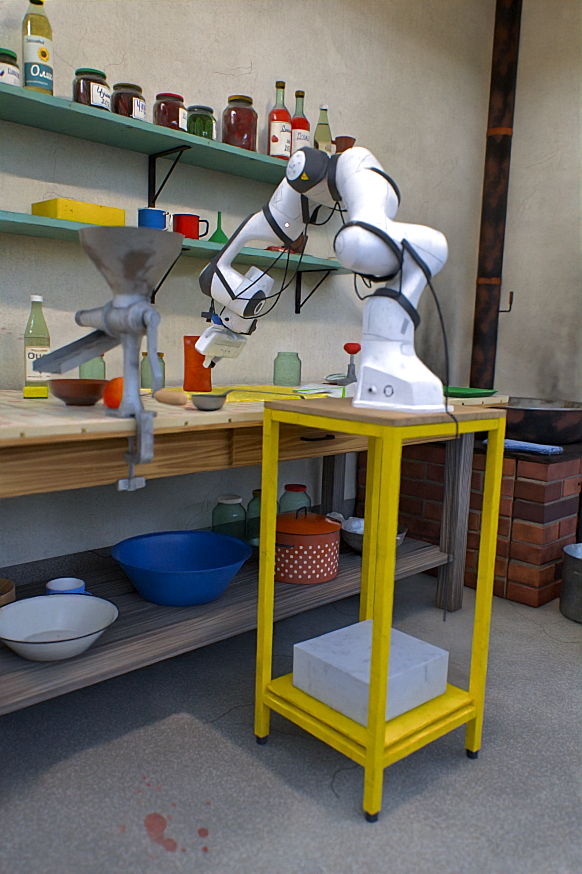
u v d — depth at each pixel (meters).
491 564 1.587
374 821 1.421
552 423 2.847
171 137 2.064
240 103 2.399
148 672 2.020
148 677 1.990
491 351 3.546
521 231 3.598
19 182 2.007
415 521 2.974
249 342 2.671
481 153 3.577
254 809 1.449
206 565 2.182
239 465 1.750
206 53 2.382
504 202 3.451
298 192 1.692
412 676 1.554
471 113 3.474
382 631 1.359
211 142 2.159
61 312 2.141
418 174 3.247
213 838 1.361
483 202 3.483
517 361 3.666
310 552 2.148
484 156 3.598
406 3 3.045
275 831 1.386
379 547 1.348
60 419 1.382
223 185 2.498
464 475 2.489
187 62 2.335
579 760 1.660
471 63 3.423
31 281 2.066
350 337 3.063
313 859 1.315
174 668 2.049
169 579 1.872
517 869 1.307
